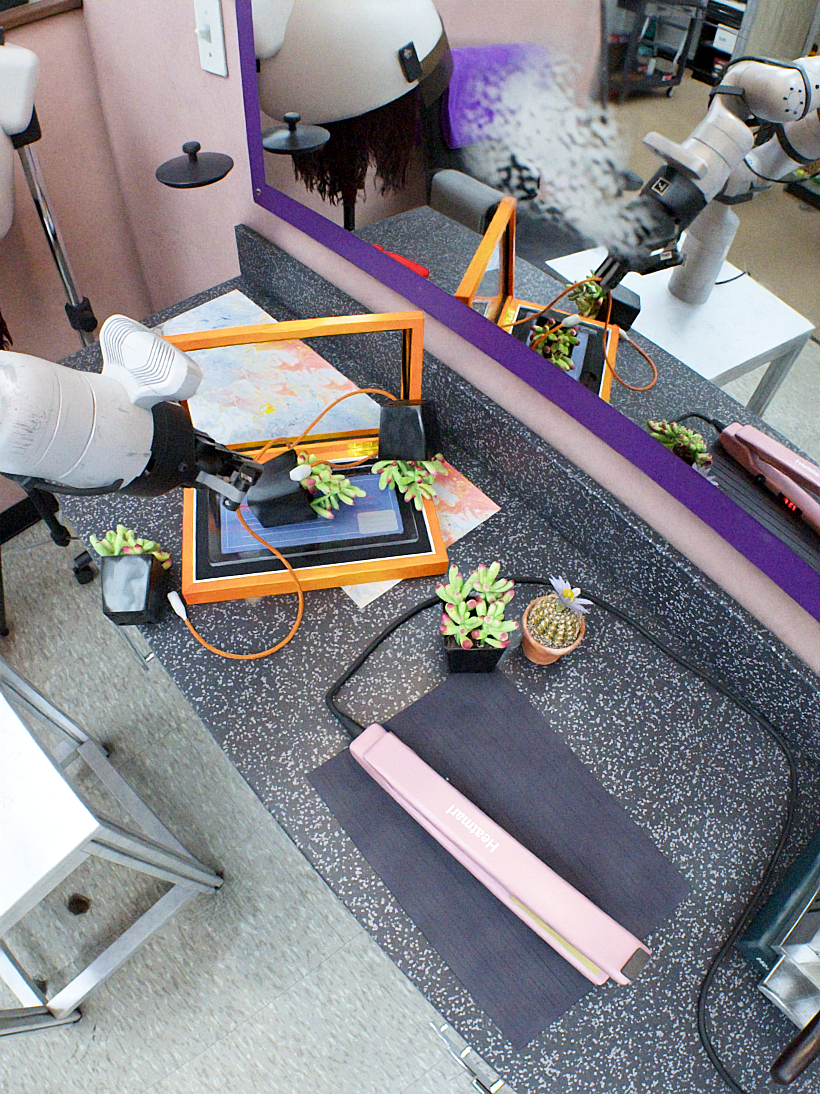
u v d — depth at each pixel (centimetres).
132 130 102.4
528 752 57.4
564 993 45.6
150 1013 106.8
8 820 62.9
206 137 84.4
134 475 39.8
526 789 55.5
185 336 59.8
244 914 119.7
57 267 100.2
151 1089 98.1
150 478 41.2
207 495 69.7
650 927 48.6
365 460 72.5
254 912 120.1
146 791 132.7
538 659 61.4
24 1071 96.2
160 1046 103.3
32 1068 96.9
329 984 112.9
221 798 133.0
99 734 139.1
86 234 125.9
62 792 65.3
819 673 52.9
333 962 115.4
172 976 111.5
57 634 152.4
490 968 46.8
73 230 123.0
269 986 112.0
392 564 65.3
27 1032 84.9
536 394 64.5
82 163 113.5
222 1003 109.4
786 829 52.8
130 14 78.7
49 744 136.7
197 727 141.7
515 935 48.3
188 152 68.6
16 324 128.8
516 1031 44.0
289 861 126.4
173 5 69.6
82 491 37.3
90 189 119.0
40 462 33.3
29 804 64.2
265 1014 108.8
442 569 67.0
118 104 100.6
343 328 61.6
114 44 88.3
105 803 130.4
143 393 37.8
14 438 30.7
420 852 52.2
